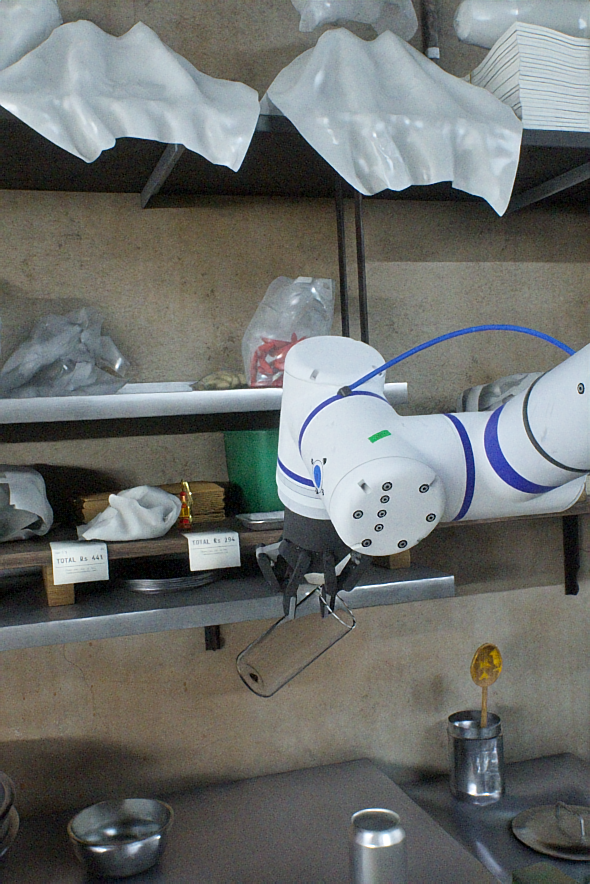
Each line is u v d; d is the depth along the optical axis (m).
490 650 1.532
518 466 0.726
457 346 1.668
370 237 1.612
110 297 1.476
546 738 1.737
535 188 1.574
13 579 1.411
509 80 1.345
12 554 1.103
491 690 1.699
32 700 1.447
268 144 1.254
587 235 1.749
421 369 1.646
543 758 1.718
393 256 1.626
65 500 1.458
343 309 1.362
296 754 1.584
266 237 1.554
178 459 1.513
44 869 1.267
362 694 1.620
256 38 1.544
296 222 1.570
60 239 1.450
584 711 1.762
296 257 1.571
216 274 1.529
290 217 1.567
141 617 1.128
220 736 1.542
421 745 1.657
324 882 1.193
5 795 1.138
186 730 1.524
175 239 1.507
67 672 1.463
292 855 1.271
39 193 1.440
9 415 1.078
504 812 1.500
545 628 1.733
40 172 1.334
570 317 1.740
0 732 1.433
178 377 1.511
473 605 1.685
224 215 1.531
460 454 0.764
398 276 1.630
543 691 1.734
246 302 1.545
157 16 1.492
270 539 1.199
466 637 1.682
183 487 1.284
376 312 1.618
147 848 1.213
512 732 1.714
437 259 1.653
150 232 1.494
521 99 1.320
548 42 1.333
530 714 1.726
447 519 0.793
